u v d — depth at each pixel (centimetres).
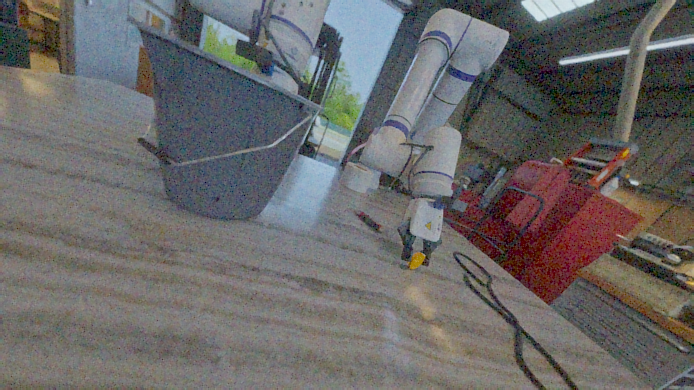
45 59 422.3
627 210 246.1
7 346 17.7
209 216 42.5
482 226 277.6
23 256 24.0
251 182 40.6
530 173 238.3
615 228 257.0
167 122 34.0
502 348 43.6
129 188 41.4
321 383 24.6
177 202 41.2
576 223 243.8
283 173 46.4
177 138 34.4
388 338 34.2
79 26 309.0
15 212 28.1
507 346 44.9
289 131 35.9
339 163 704.7
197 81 30.2
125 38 386.3
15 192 30.7
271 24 38.2
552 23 515.3
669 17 390.9
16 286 21.4
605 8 429.6
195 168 36.4
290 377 23.9
